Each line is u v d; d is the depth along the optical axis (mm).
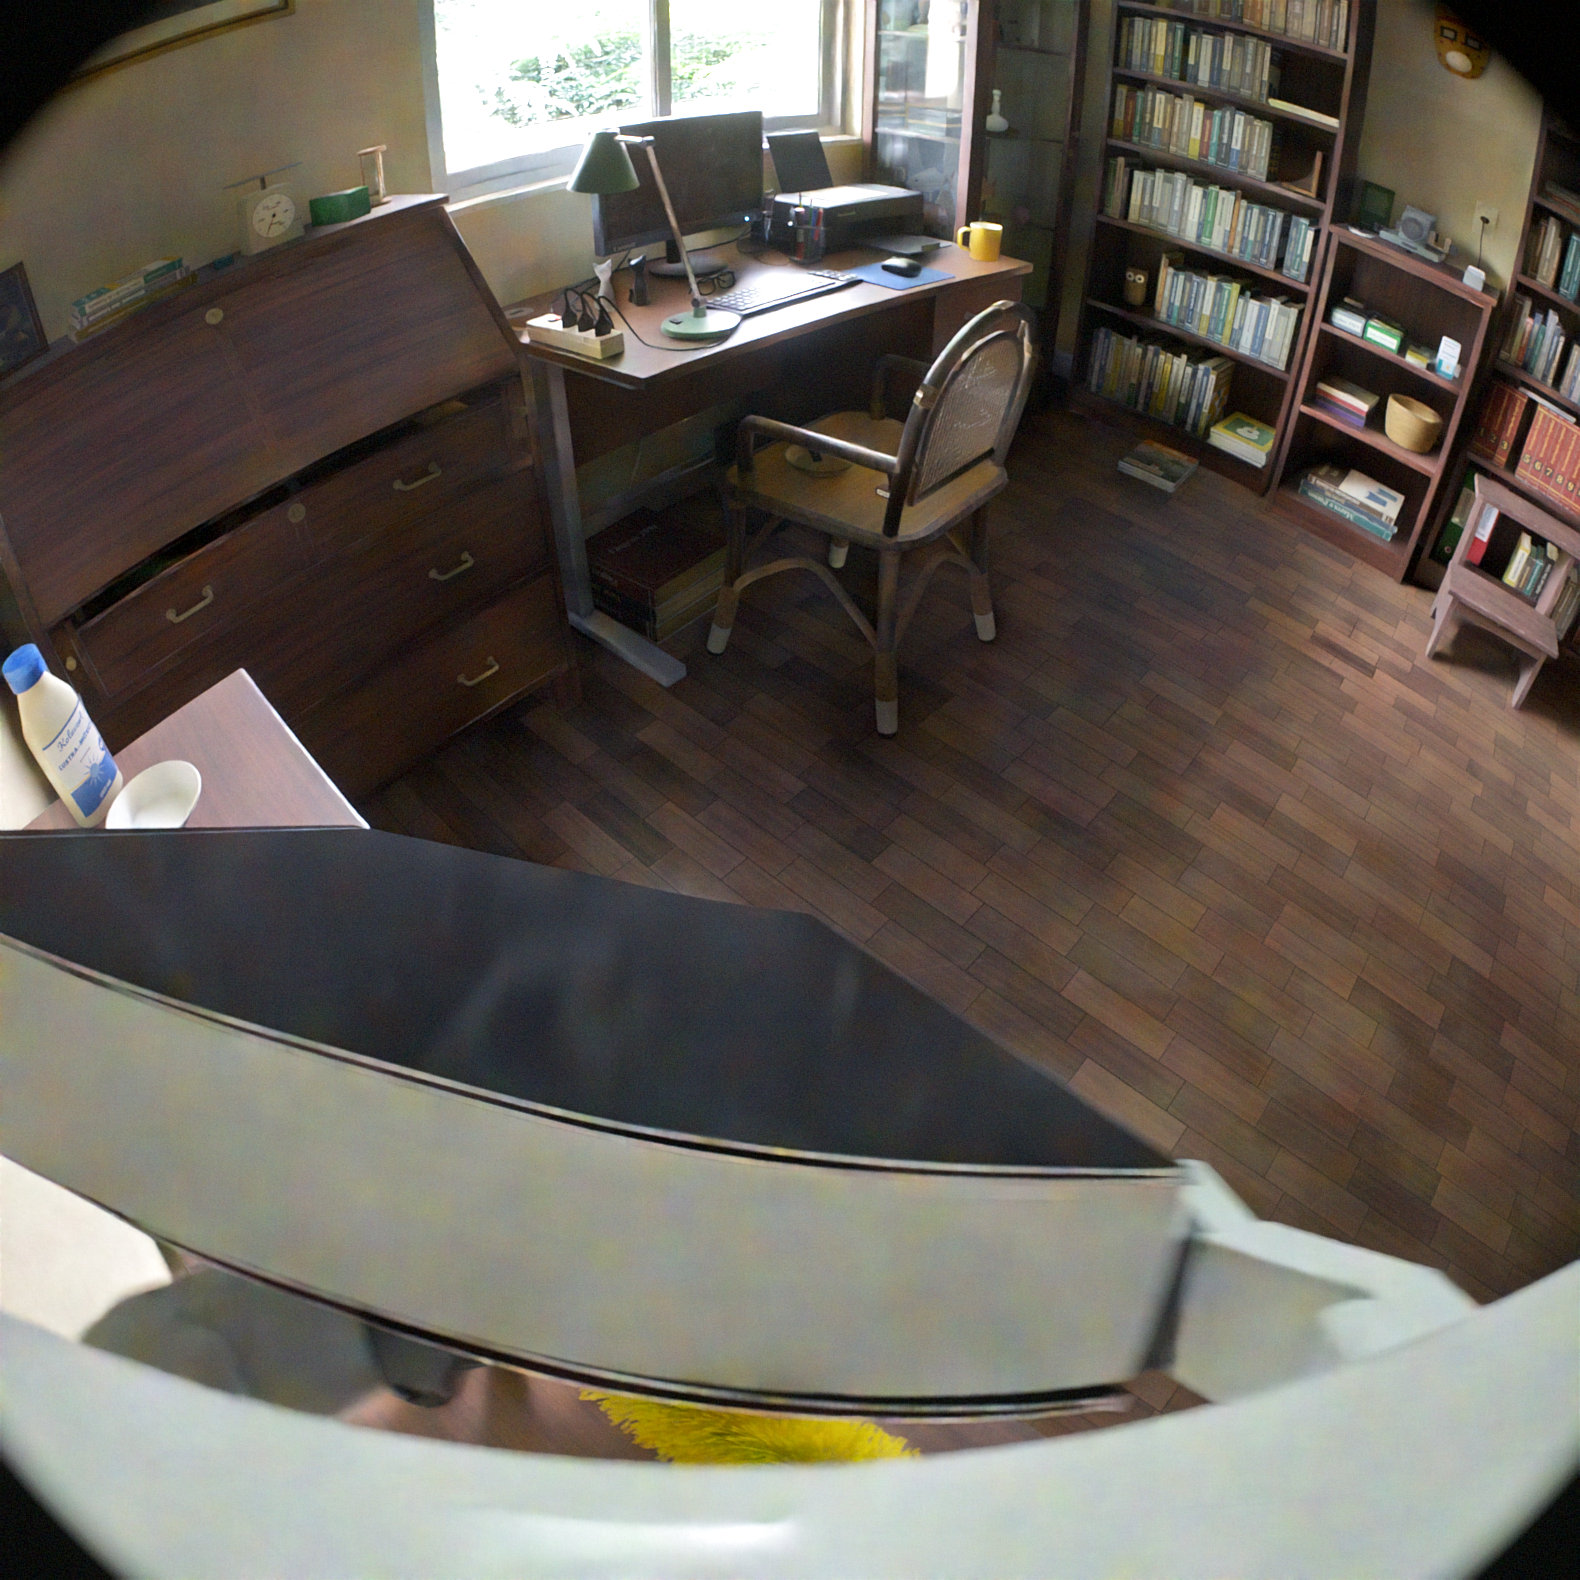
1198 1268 74
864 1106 75
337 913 108
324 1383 67
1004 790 1829
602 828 1754
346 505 1316
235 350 1129
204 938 75
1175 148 2213
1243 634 2218
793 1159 62
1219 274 2504
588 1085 66
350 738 1567
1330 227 1935
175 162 1031
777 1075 81
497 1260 58
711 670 2066
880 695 1860
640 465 2414
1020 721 1966
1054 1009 1495
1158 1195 65
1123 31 2012
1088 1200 64
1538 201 1439
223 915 88
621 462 2356
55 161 834
